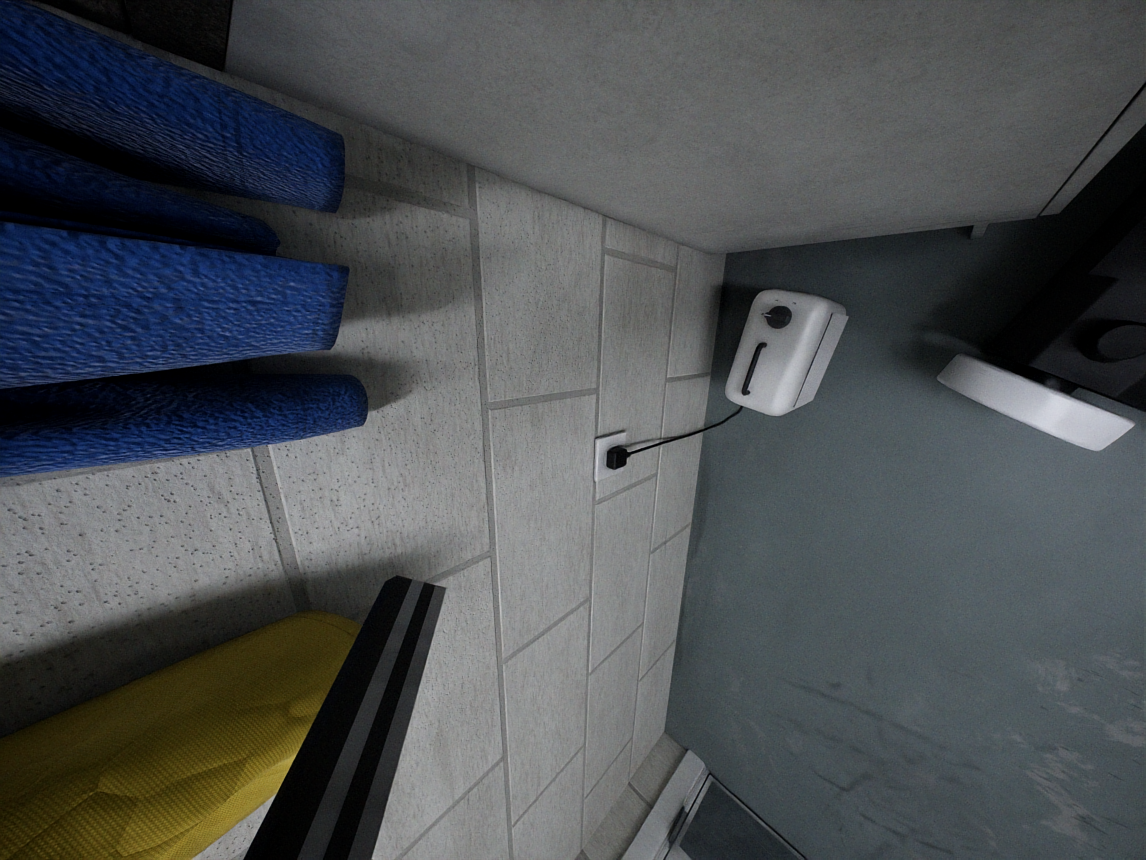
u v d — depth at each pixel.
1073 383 0.468
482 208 0.413
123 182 0.177
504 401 0.497
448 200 0.385
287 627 0.326
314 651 0.305
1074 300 0.421
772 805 1.087
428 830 0.575
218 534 0.310
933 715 0.763
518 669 0.645
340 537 0.382
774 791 1.072
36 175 0.156
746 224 0.563
